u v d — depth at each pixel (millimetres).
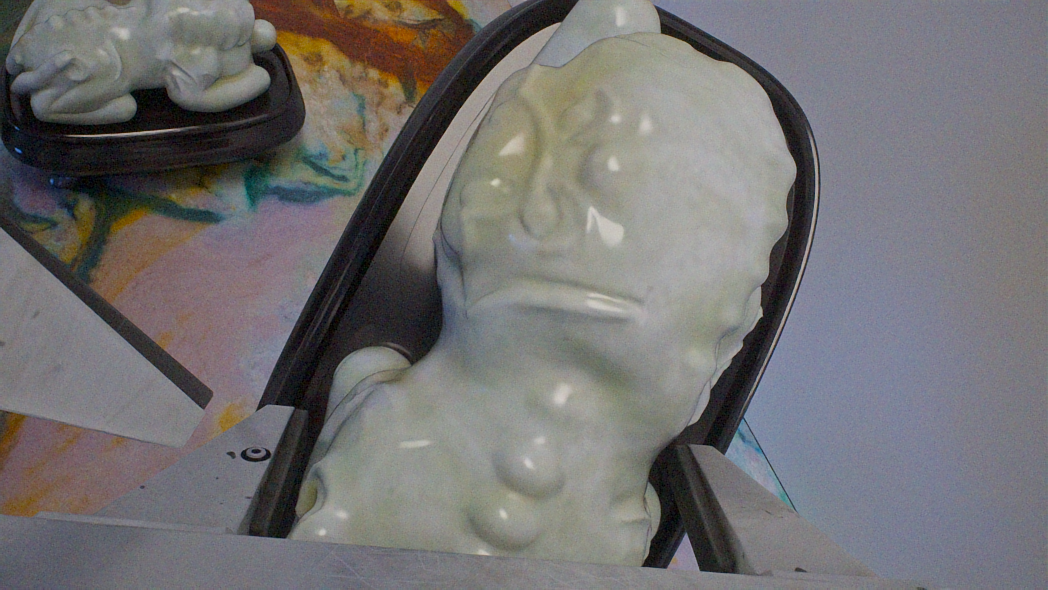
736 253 96
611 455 104
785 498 352
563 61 125
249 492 100
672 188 94
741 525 108
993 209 245
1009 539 259
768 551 103
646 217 93
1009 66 233
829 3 288
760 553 102
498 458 100
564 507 102
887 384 293
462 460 101
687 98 97
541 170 95
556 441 100
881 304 290
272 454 110
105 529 68
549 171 95
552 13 136
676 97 97
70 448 299
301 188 393
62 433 301
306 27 461
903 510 296
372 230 132
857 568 102
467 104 136
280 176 394
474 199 97
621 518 107
